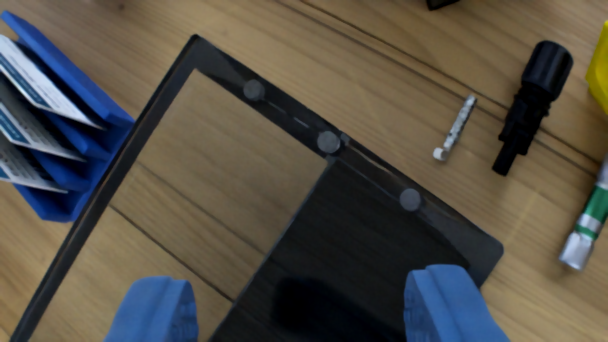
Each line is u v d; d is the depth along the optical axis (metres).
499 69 0.283
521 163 0.274
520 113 0.261
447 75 0.293
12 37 0.392
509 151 0.263
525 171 0.273
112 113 0.318
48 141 0.323
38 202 0.325
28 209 0.364
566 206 0.264
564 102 0.271
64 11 0.378
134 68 0.351
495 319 0.267
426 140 0.290
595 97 0.262
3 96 0.333
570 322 0.255
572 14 0.275
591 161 0.263
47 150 0.311
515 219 0.271
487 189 0.278
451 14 0.295
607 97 0.244
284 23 0.324
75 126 0.334
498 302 0.268
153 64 0.347
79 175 0.340
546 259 0.264
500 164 0.263
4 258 0.365
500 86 0.282
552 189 0.267
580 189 0.263
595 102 0.266
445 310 0.095
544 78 0.257
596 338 0.250
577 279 0.257
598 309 0.252
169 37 0.347
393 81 0.300
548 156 0.270
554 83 0.257
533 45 0.279
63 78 0.331
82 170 0.346
